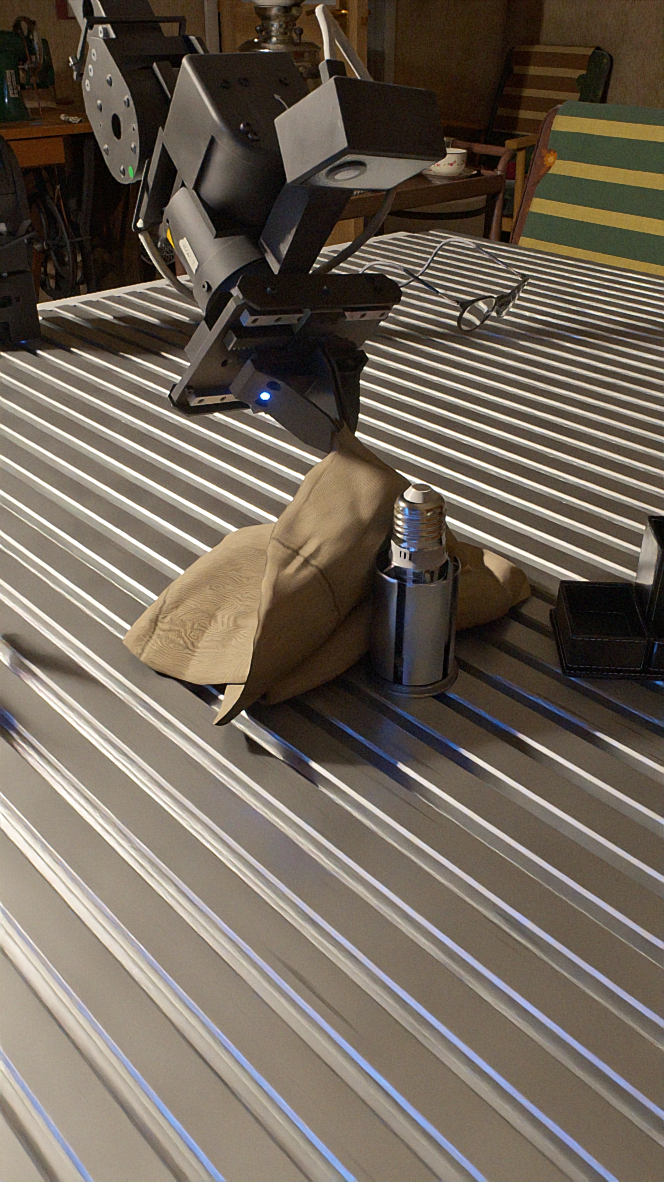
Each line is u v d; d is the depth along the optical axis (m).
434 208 2.710
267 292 0.492
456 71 4.325
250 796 0.473
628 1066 0.347
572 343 1.045
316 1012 0.364
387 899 0.414
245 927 0.397
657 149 2.036
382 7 3.947
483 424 0.852
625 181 2.094
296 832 0.452
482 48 4.372
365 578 0.517
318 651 0.528
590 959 0.385
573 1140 0.325
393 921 0.415
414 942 0.391
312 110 0.452
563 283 1.254
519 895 0.412
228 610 0.569
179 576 0.590
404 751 0.488
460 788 0.466
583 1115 0.332
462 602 0.554
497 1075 0.344
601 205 2.137
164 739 0.495
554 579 0.630
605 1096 0.350
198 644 0.550
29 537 0.674
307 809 0.454
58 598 0.608
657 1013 0.365
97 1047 0.365
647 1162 0.319
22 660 0.554
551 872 0.424
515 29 4.381
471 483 0.757
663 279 1.272
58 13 3.139
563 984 0.375
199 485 0.757
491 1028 0.359
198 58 0.491
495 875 0.421
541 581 0.628
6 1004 0.367
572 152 2.174
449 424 0.851
